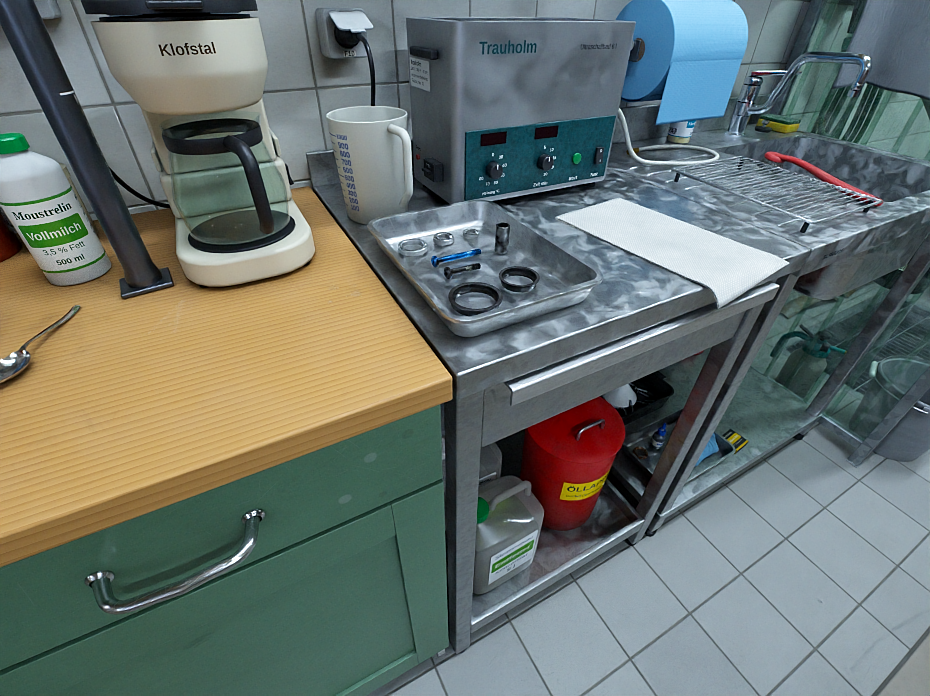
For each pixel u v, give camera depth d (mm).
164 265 577
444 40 587
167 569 403
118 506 316
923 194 857
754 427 1386
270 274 540
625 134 899
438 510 579
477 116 637
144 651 453
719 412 905
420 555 626
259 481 397
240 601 484
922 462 1426
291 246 541
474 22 564
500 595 994
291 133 771
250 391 395
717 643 1015
